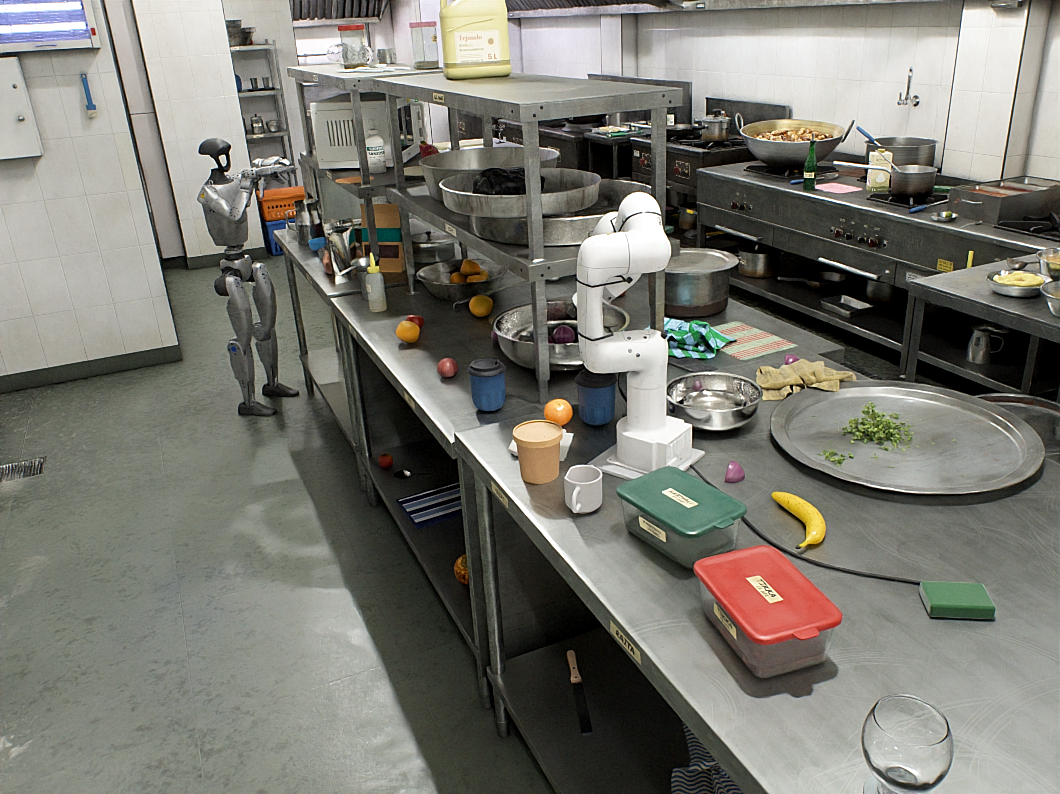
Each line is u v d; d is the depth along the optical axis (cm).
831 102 553.3
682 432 176.7
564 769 195.5
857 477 168.9
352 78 304.7
